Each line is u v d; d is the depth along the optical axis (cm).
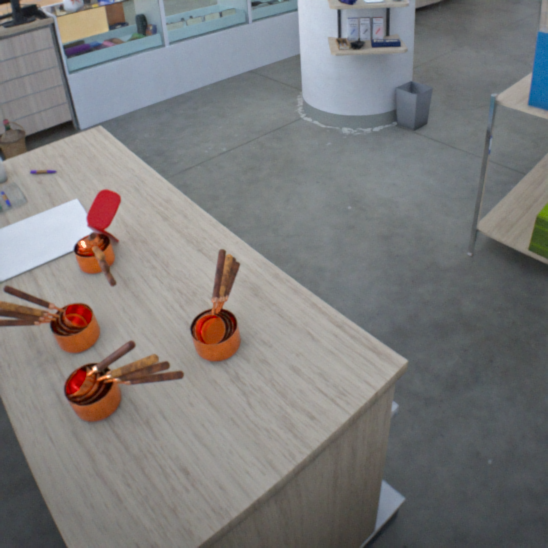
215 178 304.9
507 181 286.3
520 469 131.9
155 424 65.5
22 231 108.3
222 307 81.9
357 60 338.2
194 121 382.7
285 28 502.8
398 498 118.7
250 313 86.5
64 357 76.2
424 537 116.0
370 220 260.1
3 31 313.5
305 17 348.0
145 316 85.8
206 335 78.4
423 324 193.0
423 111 351.6
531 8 696.7
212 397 70.2
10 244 103.6
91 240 91.7
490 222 227.4
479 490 127.5
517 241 213.2
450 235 244.6
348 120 359.2
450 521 119.6
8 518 116.8
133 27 436.9
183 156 332.0
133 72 396.8
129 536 49.7
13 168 137.3
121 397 69.6
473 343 181.6
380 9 324.3
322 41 341.9
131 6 821.4
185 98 426.7
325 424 65.5
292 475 59.7
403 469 136.8
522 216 229.7
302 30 358.4
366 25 320.9
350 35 323.9
